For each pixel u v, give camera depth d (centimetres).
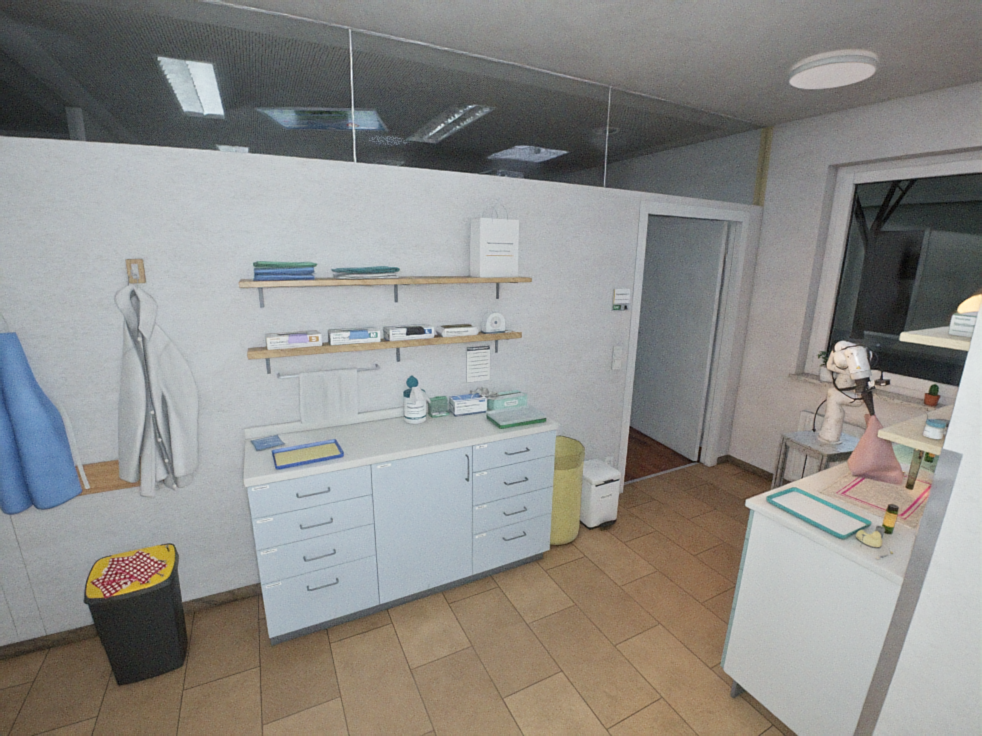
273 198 202.8
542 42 218.0
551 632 218.9
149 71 251.0
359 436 223.4
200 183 189.1
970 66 219.1
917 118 263.1
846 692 143.9
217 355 206.5
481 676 194.7
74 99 293.4
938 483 106.7
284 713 175.7
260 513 185.3
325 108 320.5
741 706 180.8
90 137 326.2
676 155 424.0
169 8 184.6
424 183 232.0
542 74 257.9
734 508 330.6
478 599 240.0
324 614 208.6
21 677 183.4
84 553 198.5
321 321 224.2
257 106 317.4
